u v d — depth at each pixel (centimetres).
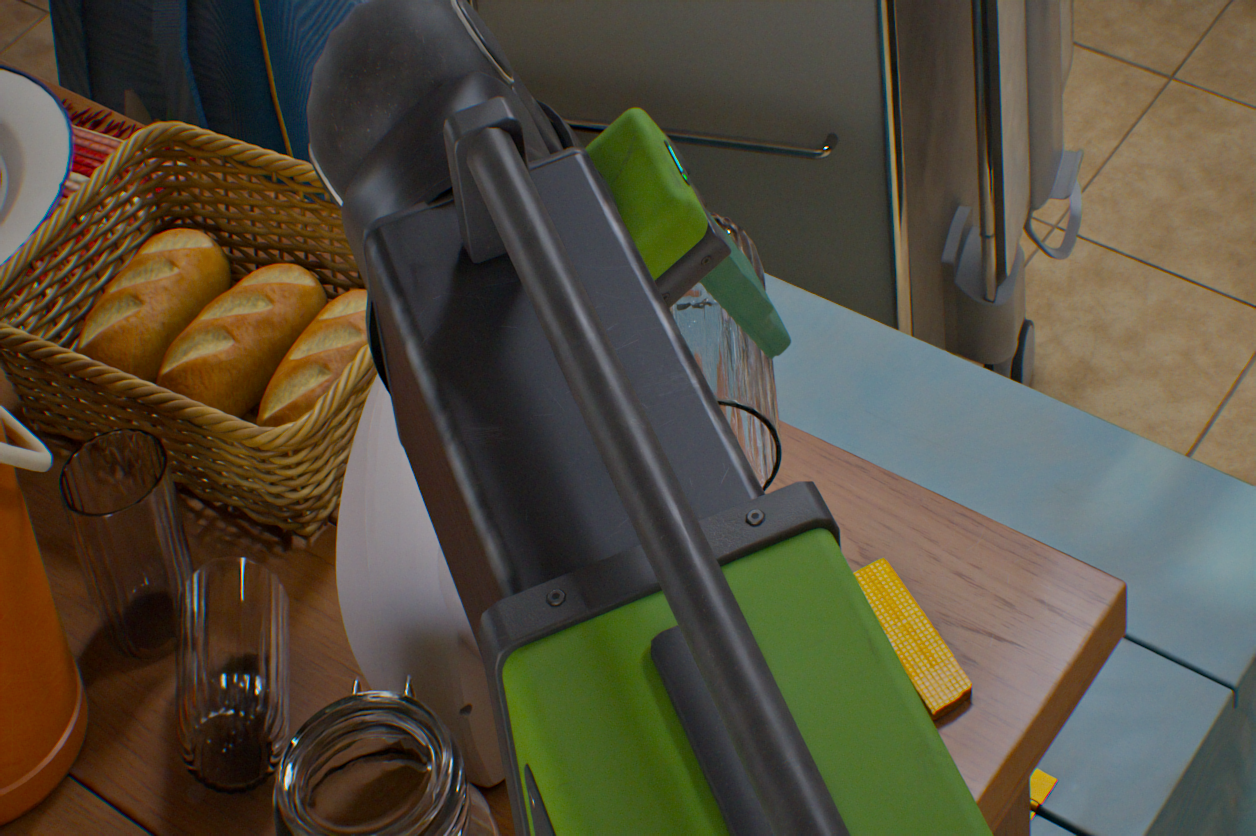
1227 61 310.2
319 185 163.9
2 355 159.5
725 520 64.8
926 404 202.7
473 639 129.3
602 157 97.7
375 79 84.6
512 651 63.0
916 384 204.5
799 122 236.7
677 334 71.9
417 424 75.3
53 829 139.8
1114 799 172.7
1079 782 174.2
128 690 146.5
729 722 57.0
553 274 68.0
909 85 238.6
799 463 152.1
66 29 215.6
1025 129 243.5
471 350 72.5
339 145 85.4
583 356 65.6
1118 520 190.9
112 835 139.0
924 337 255.3
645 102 241.7
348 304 159.6
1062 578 142.8
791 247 245.1
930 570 144.6
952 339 264.4
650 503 61.5
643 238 96.2
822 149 234.8
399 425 80.7
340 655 146.2
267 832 137.7
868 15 227.5
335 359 155.6
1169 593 185.1
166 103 215.7
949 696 136.8
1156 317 279.3
